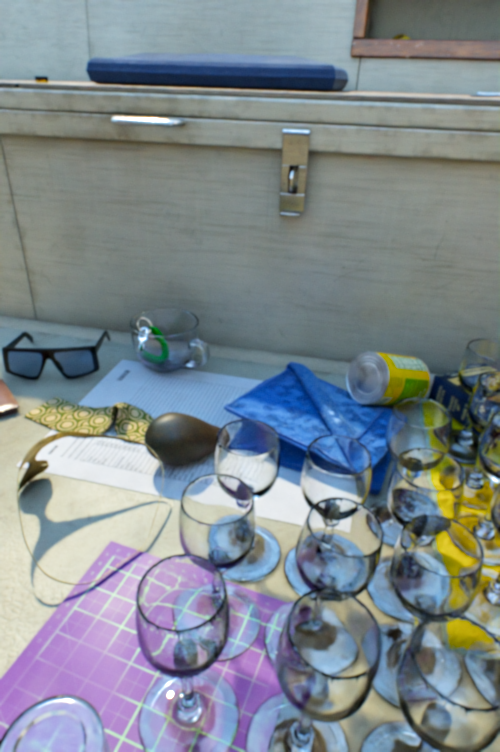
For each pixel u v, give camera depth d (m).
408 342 0.868
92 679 0.416
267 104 0.725
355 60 1.113
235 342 0.948
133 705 0.400
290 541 0.550
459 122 0.681
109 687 0.411
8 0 1.213
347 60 1.117
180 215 0.853
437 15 1.212
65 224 0.912
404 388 0.724
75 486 0.615
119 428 0.705
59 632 0.451
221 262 0.877
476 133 0.683
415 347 0.869
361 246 0.808
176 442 0.609
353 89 1.136
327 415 0.664
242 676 0.422
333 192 0.779
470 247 0.771
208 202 0.832
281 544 0.546
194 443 0.622
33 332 0.978
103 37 1.212
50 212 0.907
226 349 0.941
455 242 0.772
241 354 0.926
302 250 0.834
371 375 0.722
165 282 0.921
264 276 0.871
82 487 0.614
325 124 0.722
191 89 0.744
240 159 0.787
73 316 1.006
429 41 1.062
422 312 0.837
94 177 0.857
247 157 0.783
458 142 0.692
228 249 0.863
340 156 0.752
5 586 0.493
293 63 0.780
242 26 1.137
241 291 0.895
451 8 1.200
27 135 0.848
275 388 0.743
